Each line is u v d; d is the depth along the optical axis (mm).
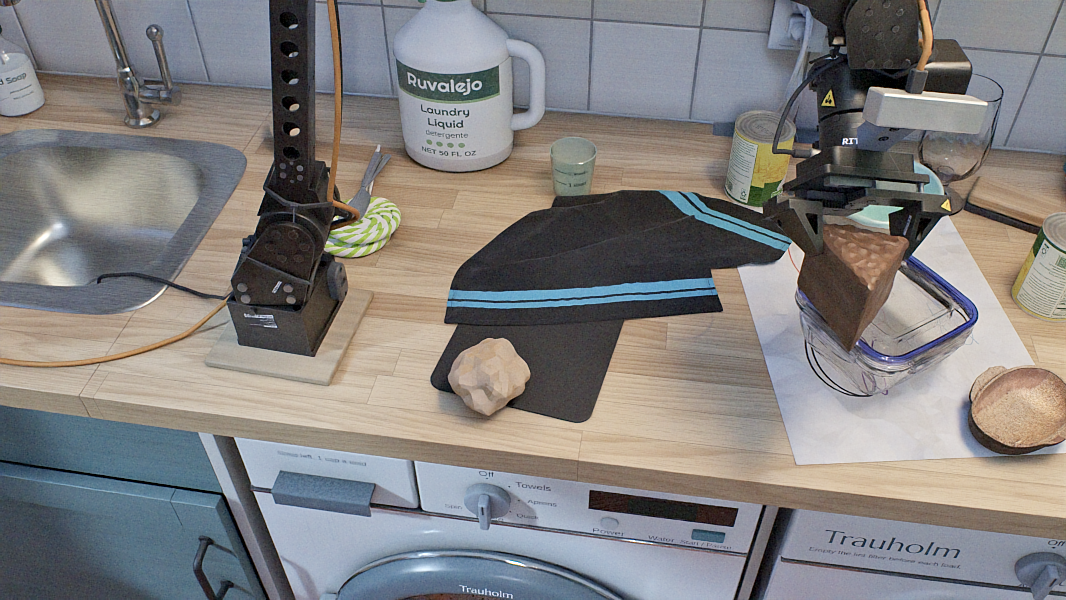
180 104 1378
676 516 985
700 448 903
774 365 981
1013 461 887
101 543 1227
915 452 896
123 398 953
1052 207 1133
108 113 1361
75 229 1366
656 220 1161
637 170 1244
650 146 1286
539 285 1068
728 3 1200
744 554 1019
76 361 983
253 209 1187
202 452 1048
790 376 970
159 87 1301
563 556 1089
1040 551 932
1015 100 1228
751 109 1304
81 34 1392
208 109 1366
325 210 893
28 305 1052
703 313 1041
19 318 1041
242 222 1167
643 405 943
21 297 1062
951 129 689
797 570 1032
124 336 1019
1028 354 990
